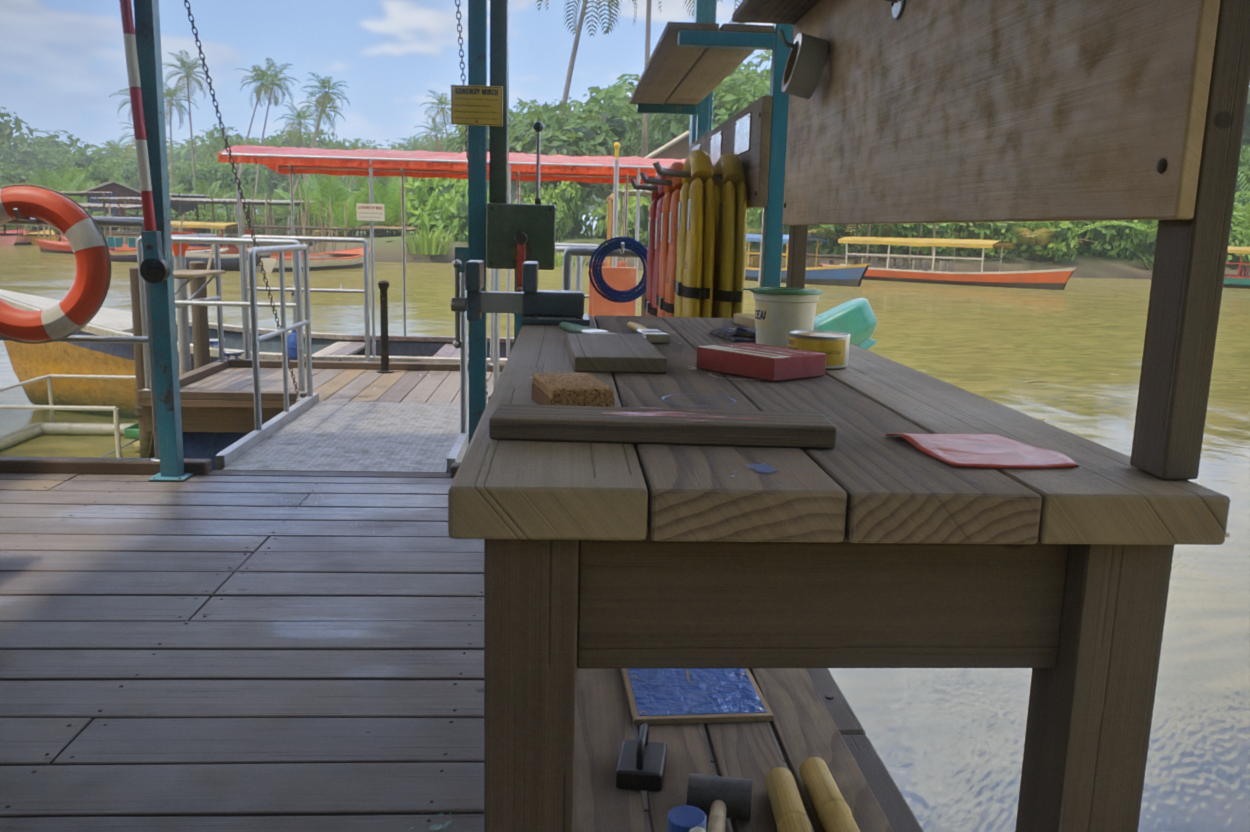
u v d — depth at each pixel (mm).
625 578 790
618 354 1341
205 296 7071
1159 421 801
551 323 1937
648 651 802
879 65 1487
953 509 743
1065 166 927
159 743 2055
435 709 2233
